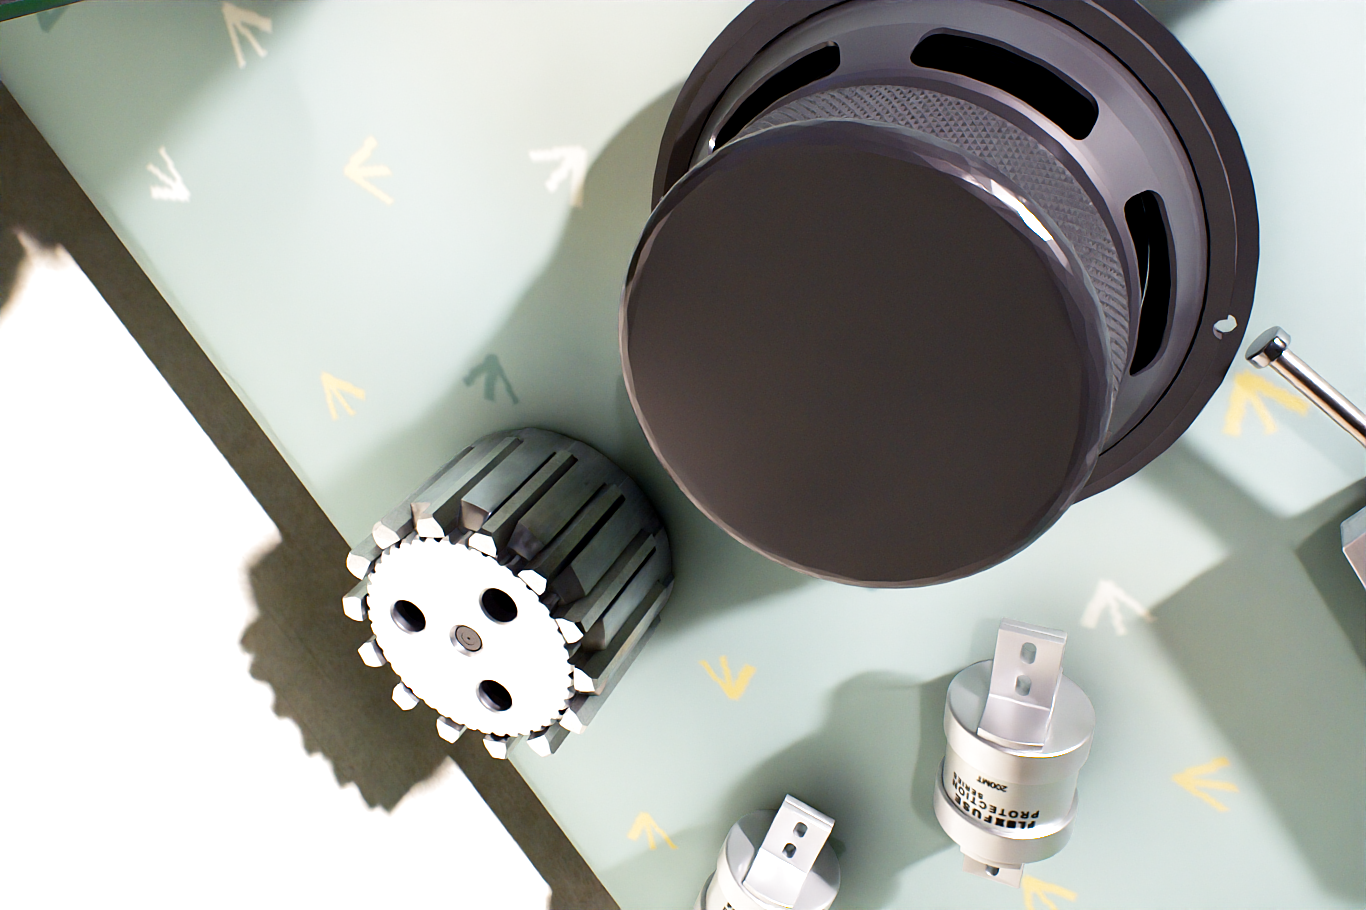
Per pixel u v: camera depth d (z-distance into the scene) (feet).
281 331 1.015
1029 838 0.823
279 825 1.068
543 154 0.843
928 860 0.991
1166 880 0.907
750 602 0.946
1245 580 0.779
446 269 0.919
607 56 0.792
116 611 1.033
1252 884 0.878
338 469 1.061
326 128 0.905
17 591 0.980
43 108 1.009
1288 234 0.679
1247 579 0.778
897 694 0.929
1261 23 0.639
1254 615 0.787
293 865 1.063
